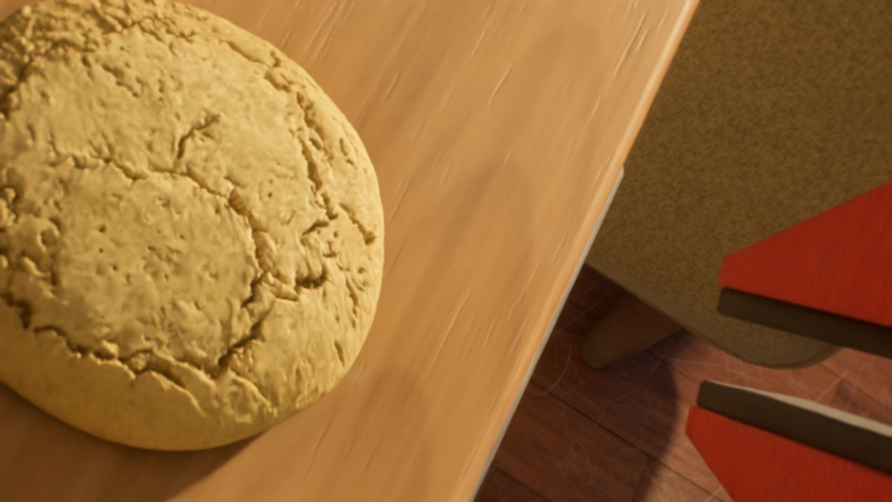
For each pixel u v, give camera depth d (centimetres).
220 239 34.2
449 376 36.5
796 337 122.8
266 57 36.3
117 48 34.9
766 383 147.6
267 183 34.9
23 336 32.7
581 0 40.7
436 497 35.5
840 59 103.9
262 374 33.9
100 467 33.4
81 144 33.9
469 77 39.0
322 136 35.9
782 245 15.2
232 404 33.6
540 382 140.5
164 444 33.4
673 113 111.5
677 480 141.8
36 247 33.0
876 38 102.1
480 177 38.3
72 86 34.3
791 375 148.6
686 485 141.9
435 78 38.7
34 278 32.9
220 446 34.4
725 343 126.8
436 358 36.5
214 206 34.3
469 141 38.5
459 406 36.3
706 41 106.4
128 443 33.3
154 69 35.0
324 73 37.8
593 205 39.0
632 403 142.7
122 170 34.1
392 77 38.3
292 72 36.4
